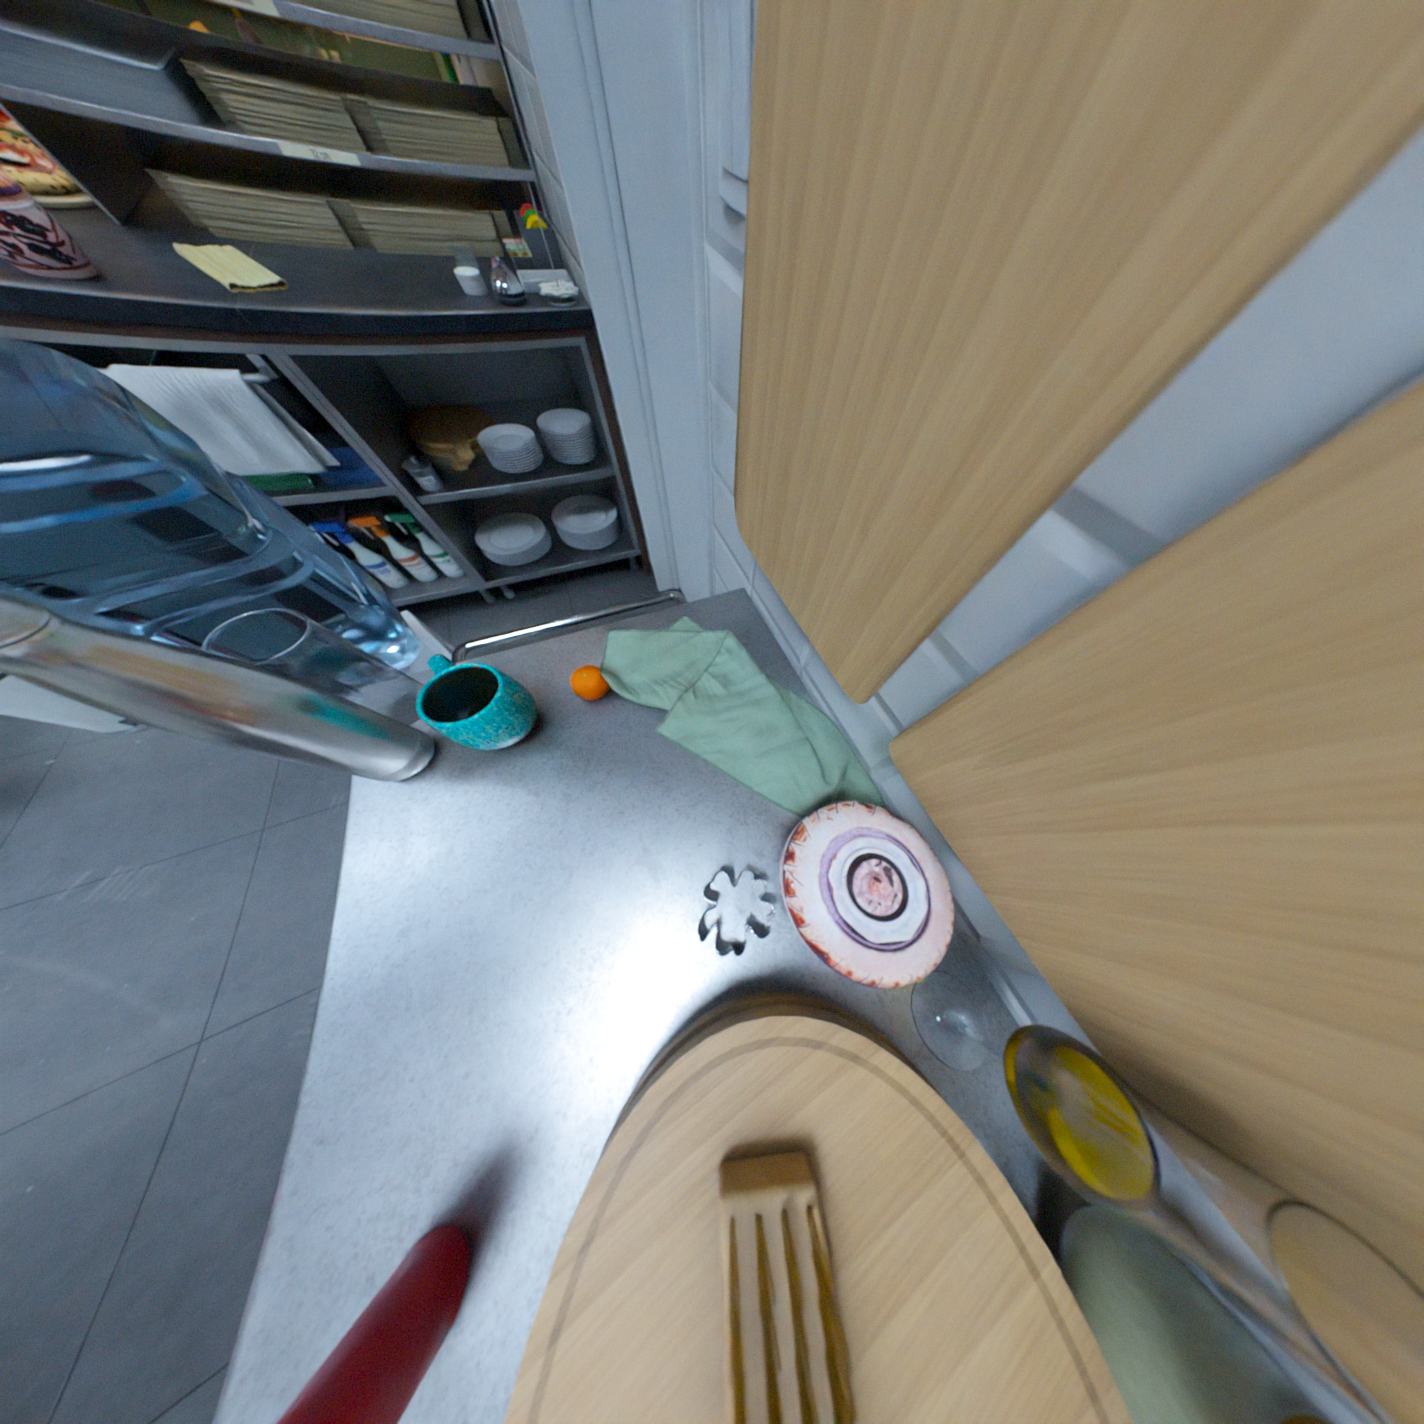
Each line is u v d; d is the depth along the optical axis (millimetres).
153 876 1129
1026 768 187
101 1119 909
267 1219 834
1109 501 154
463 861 354
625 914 334
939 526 185
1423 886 105
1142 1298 216
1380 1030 122
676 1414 190
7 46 855
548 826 371
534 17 668
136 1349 783
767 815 382
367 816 374
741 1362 158
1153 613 125
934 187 148
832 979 315
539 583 1773
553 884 345
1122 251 111
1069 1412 196
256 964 1026
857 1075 240
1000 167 130
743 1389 156
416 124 970
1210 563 112
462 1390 231
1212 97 97
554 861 355
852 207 180
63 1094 929
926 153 148
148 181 1117
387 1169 264
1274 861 124
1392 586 93
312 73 1015
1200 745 127
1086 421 125
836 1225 213
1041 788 184
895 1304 204
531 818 375
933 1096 238
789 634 493
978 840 239
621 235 837
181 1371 771
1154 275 107
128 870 1137
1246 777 122
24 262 800
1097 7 109
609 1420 190
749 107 262
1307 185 90
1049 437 134
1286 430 119
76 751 1307
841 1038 248
